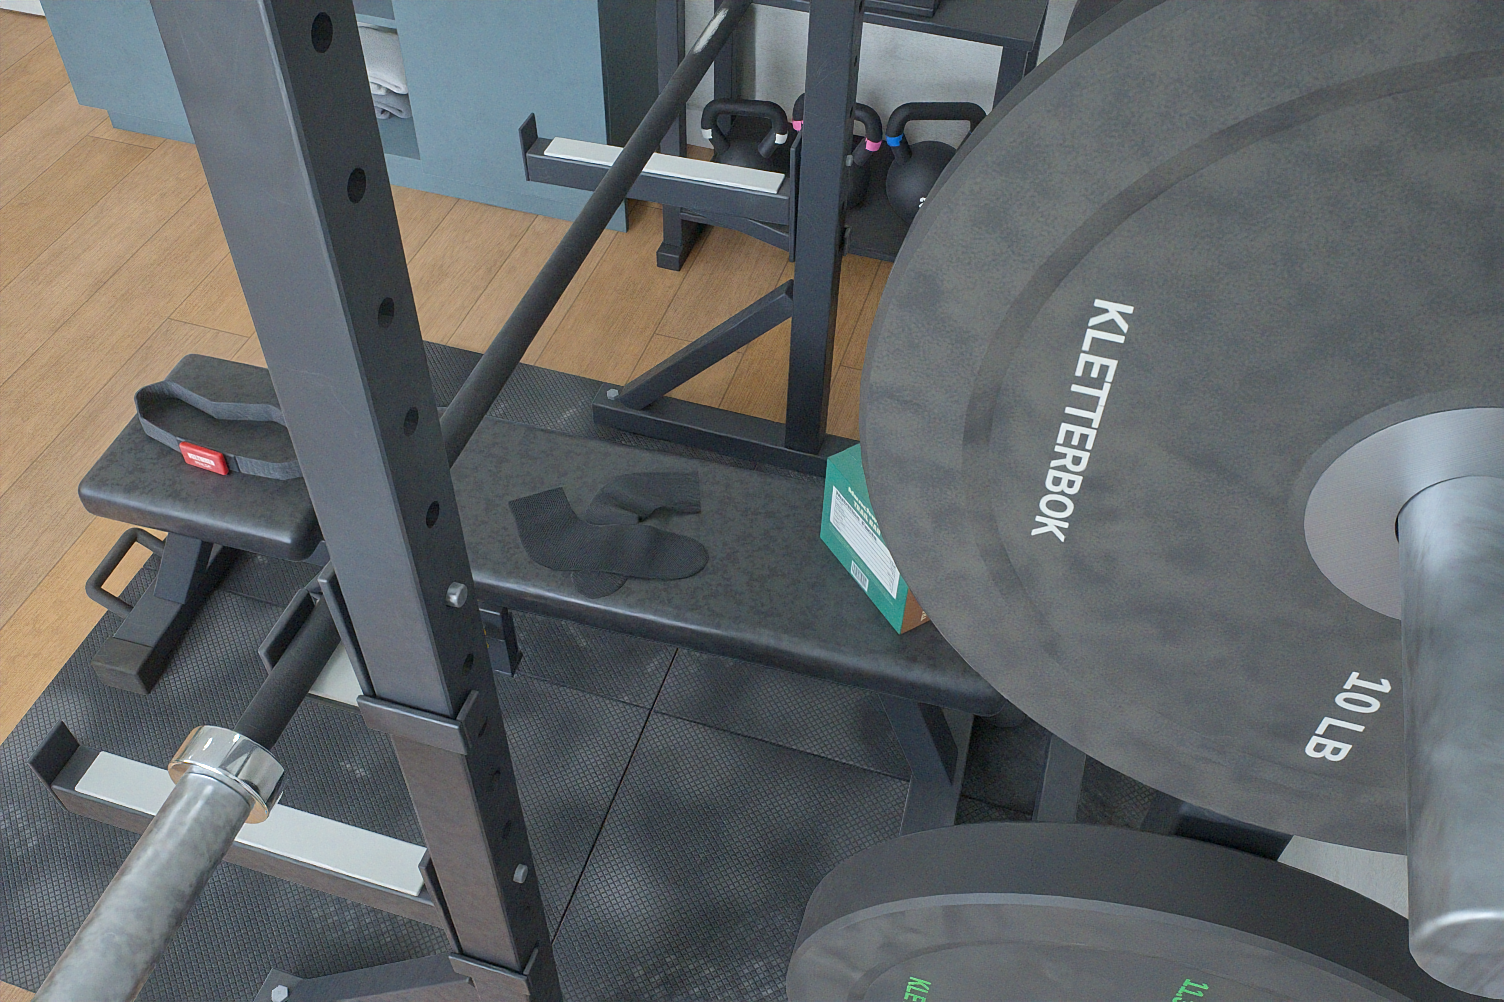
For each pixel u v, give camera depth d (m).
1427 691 0.404
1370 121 0.376
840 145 1.789
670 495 1.642
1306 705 0.563
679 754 1.899
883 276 2.661
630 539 1.583
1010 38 2.087
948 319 0.469
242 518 1.606
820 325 2.028
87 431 2.315
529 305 1.167
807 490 1.659
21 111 2.997
